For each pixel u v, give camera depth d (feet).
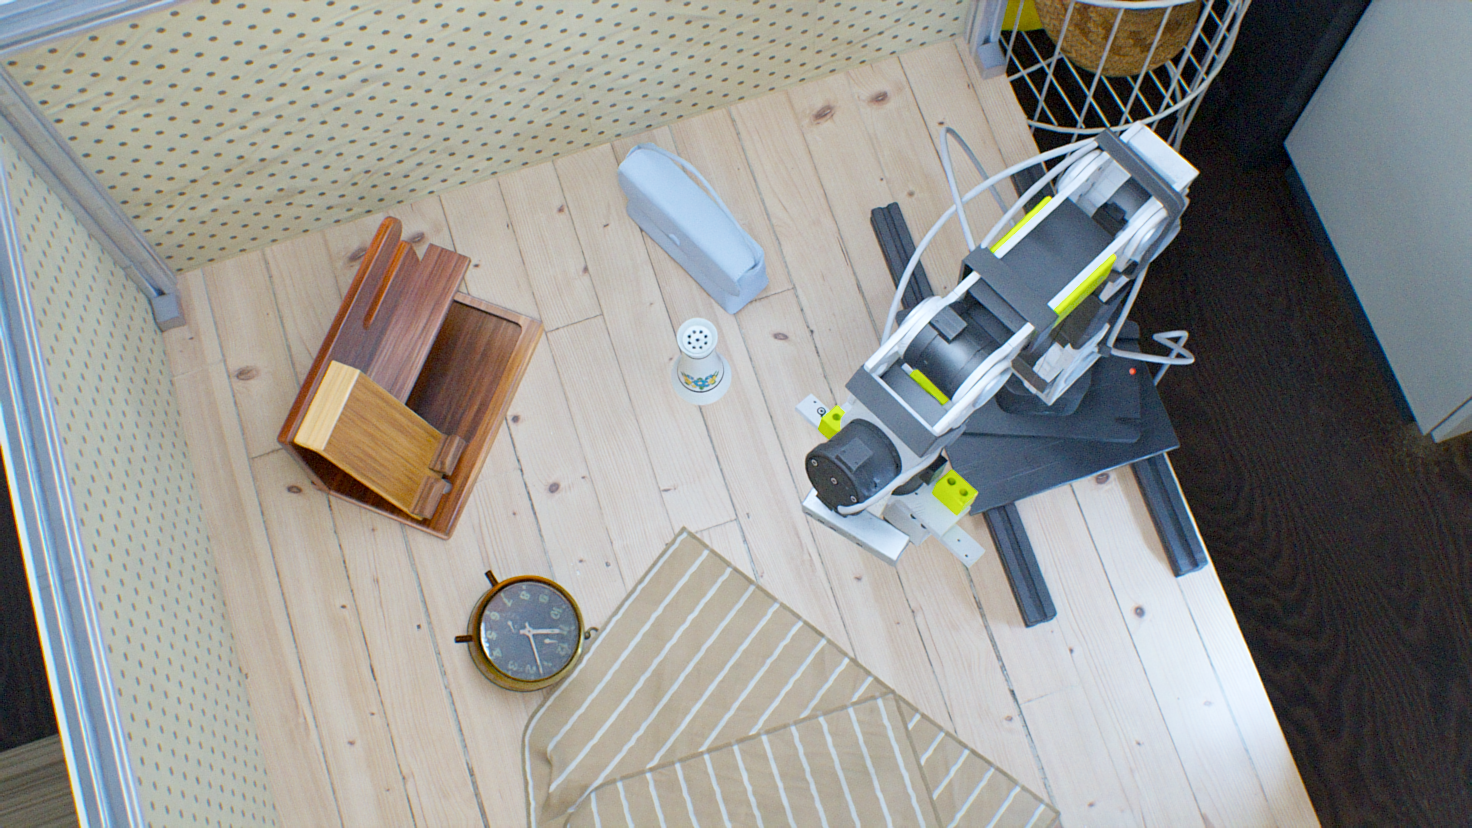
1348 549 8.832
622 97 6.117
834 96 6.445
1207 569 5.877
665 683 5.784
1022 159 6.355
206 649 5.431
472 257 6.270
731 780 5.680
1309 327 9.204
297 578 5.917
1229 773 5.667
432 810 5.671
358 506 5.991
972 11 6.280
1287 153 9.427
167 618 5.097
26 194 4.993
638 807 5.658
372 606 5.883
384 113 5.701
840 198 6.318
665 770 5.693
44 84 4.940
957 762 5.690
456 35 5.410
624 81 6.016
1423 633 8.692
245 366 6.155
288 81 5.342
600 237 6.286
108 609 4.554
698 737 5.728
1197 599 5.846
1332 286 9.273
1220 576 8.800
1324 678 8.632
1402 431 9.019
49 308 4.875
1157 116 8.064
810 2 5.921
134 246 5.769
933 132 6.394
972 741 5.713
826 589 5.877
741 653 5.811
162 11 4.810
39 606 4.050
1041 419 5.890
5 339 4.275
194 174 5.665
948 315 4.326
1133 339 5.992
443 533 5.905
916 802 5.649
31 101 4.970
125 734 4.044
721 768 5.692
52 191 5.291
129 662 4.590
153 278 6.018
